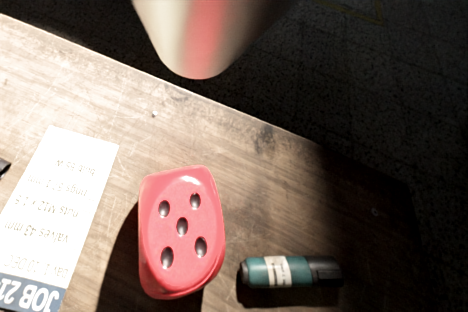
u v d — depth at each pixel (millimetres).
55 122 356
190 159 354
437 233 1097
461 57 1641
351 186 366
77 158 334
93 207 310
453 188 1201
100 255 291
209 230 247
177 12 58
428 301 317
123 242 299
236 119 393
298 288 302
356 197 360
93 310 272
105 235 300
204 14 55
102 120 365
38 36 422
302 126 1244
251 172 356
